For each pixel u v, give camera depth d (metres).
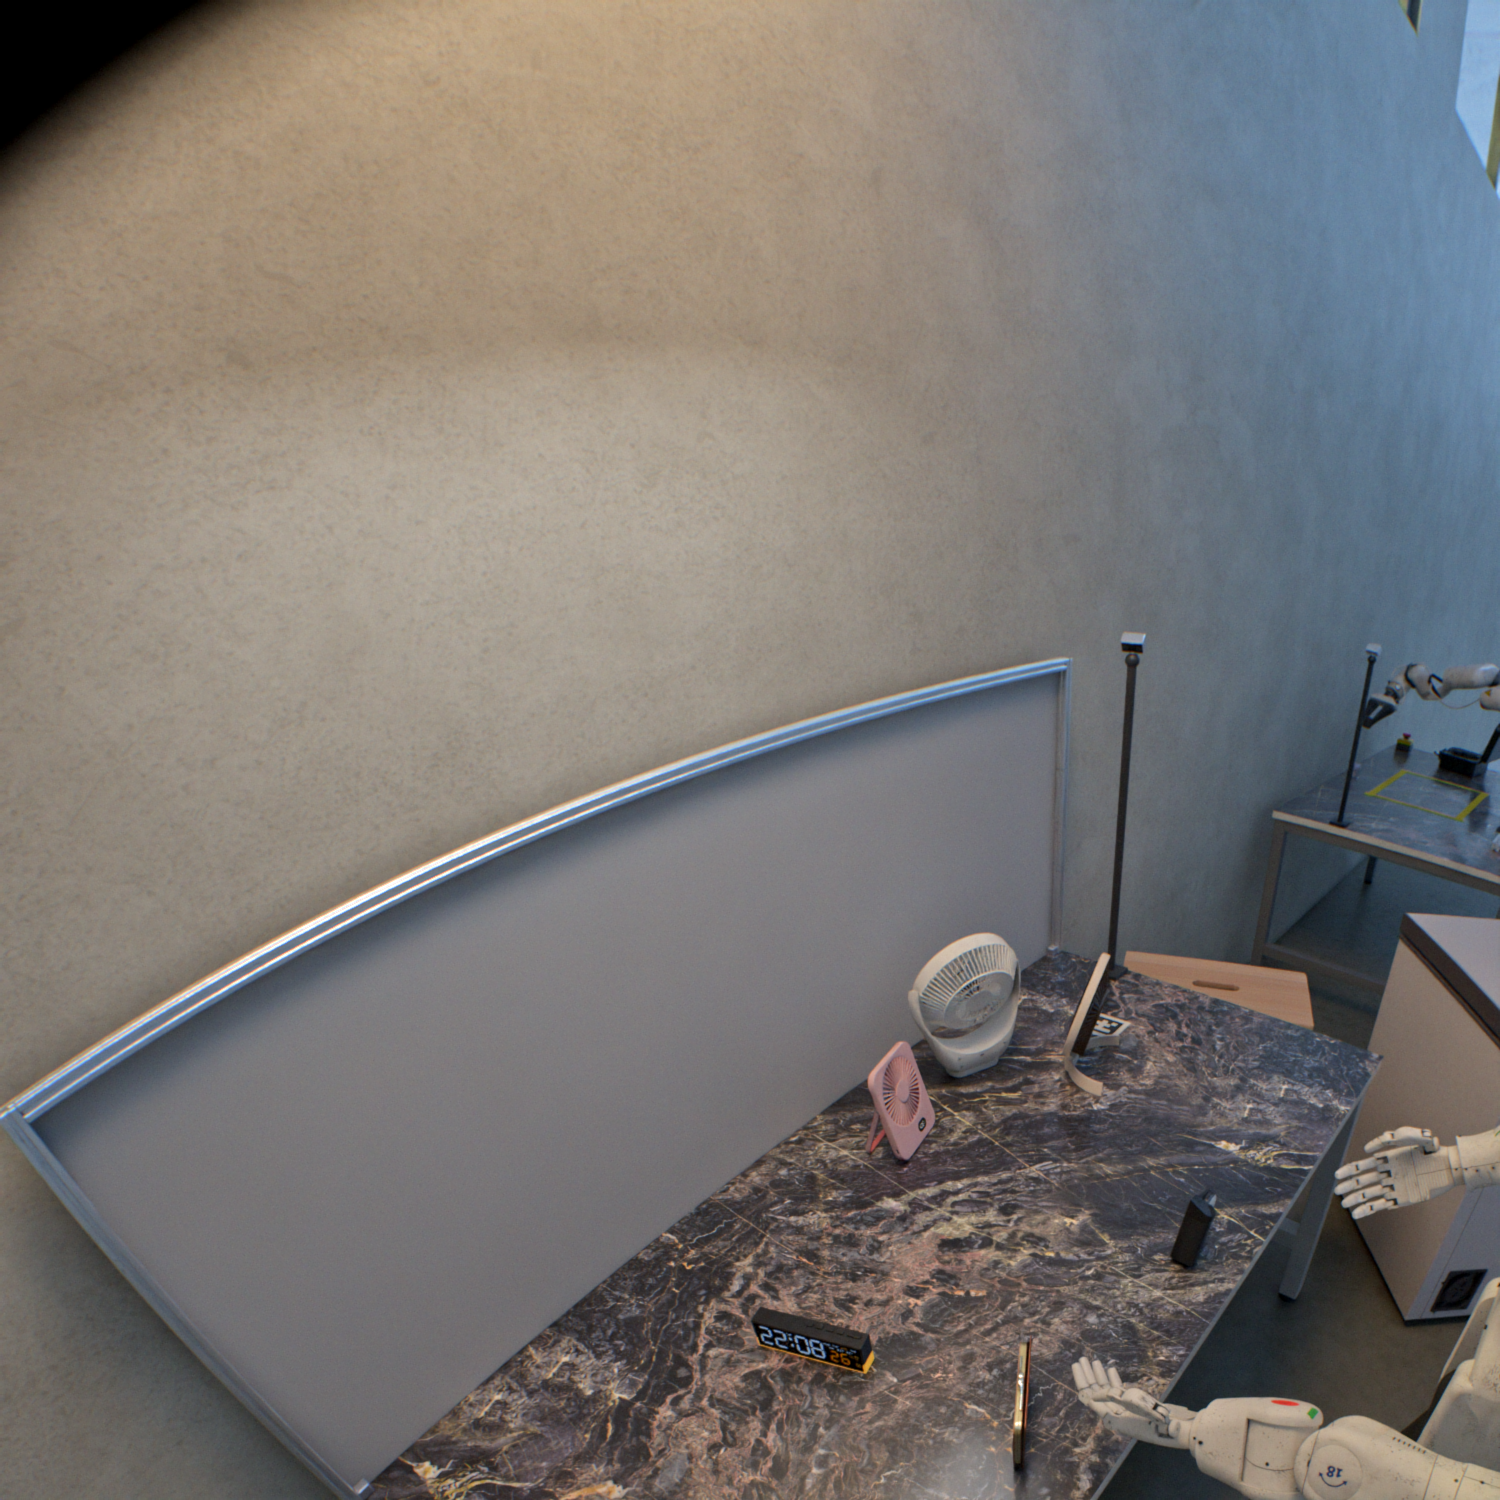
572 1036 1.033
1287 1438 0.828
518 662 0.766
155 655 0.475
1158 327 1.228
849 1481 1.050
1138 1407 0.888
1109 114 0.827
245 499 0.462
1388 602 3.063
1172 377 1.343
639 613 0.849
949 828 1.472
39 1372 0.626
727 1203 1.378
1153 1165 1.452
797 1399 1.128
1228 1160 1.466
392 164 0.359
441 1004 0.859
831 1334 1.133
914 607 1.191
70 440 0.326
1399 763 3.425
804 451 0.884
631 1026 1.107
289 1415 0.880
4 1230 0.559
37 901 0.487
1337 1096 1.606
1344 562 2.500
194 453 0.406
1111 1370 1.018
